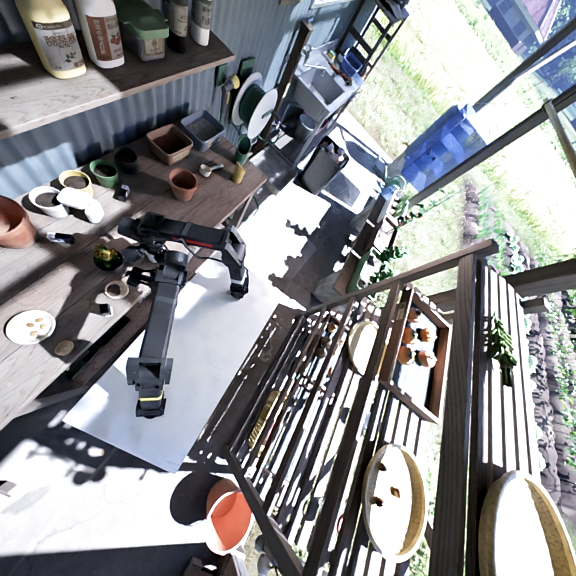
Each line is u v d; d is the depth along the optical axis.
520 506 0.513
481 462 0.505
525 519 0.510
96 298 0.793
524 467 0.577
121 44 0.622
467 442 0.502
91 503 1.166
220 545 1.195
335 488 0.670
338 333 1.249
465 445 0.496
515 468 0.558
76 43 0.541
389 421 0.815
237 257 0.656
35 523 1.066
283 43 1.556
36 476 1.109
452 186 5.154
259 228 2.189
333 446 1.021
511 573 0.441
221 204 1.147
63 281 0.765
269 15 1.255
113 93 0.618
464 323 0.680
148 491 1.279
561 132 1.219
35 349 0.686
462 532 0.420
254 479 1.112
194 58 0.802
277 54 1.577
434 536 0.439
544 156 13.528
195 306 0.923
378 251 2.019
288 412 1.287
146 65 0.697
